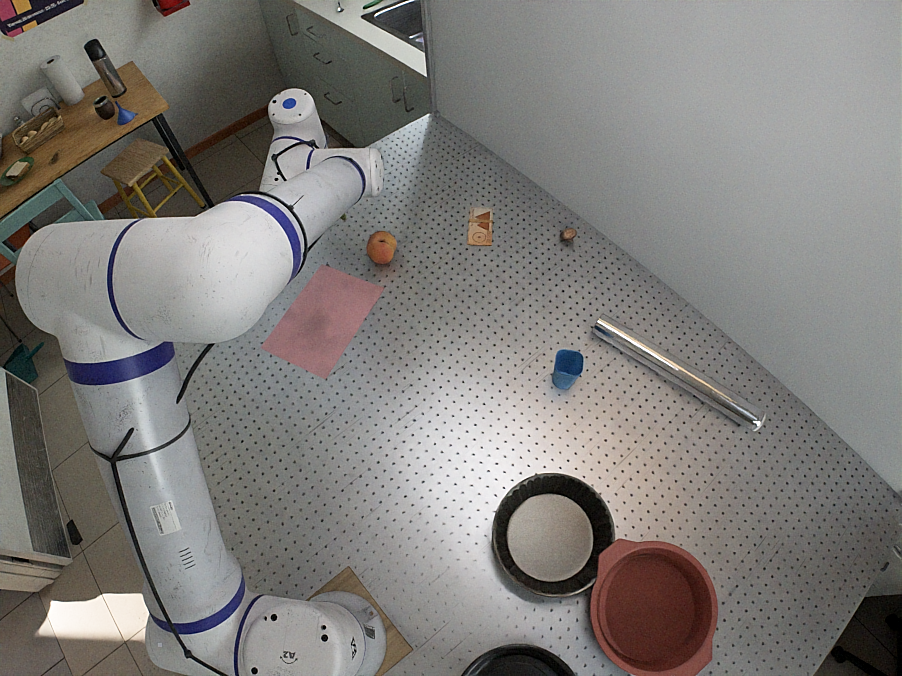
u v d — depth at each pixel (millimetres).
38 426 1965
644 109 999
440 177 1498
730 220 1002
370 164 921
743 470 1055
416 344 1221
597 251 1352
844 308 887
